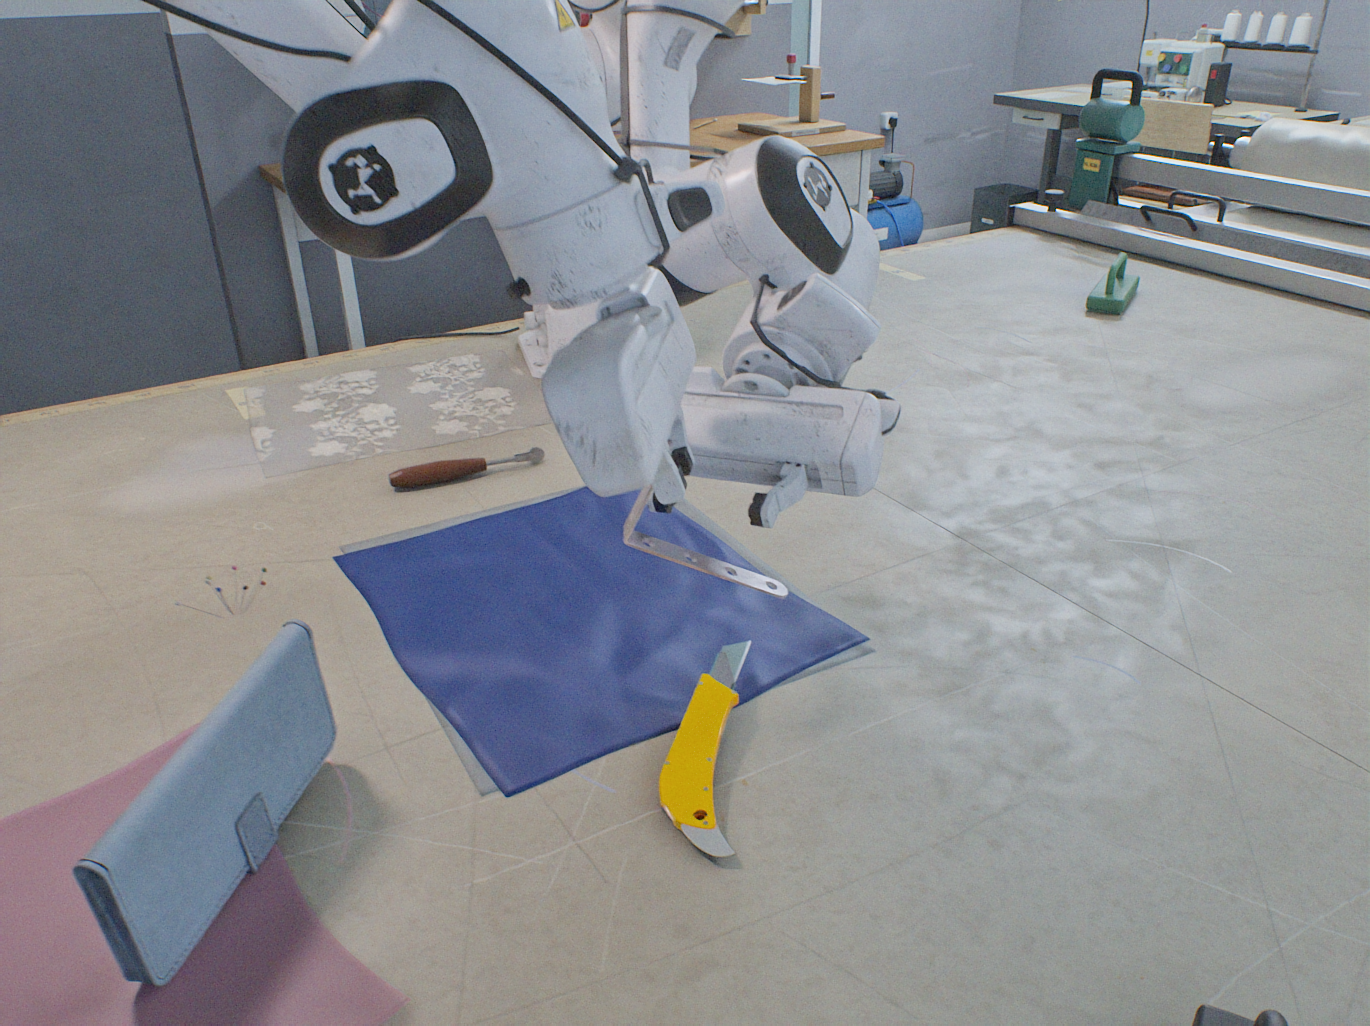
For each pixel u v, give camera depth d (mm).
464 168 560
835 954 568
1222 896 598
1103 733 721
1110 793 671
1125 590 877
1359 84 4003
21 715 758
